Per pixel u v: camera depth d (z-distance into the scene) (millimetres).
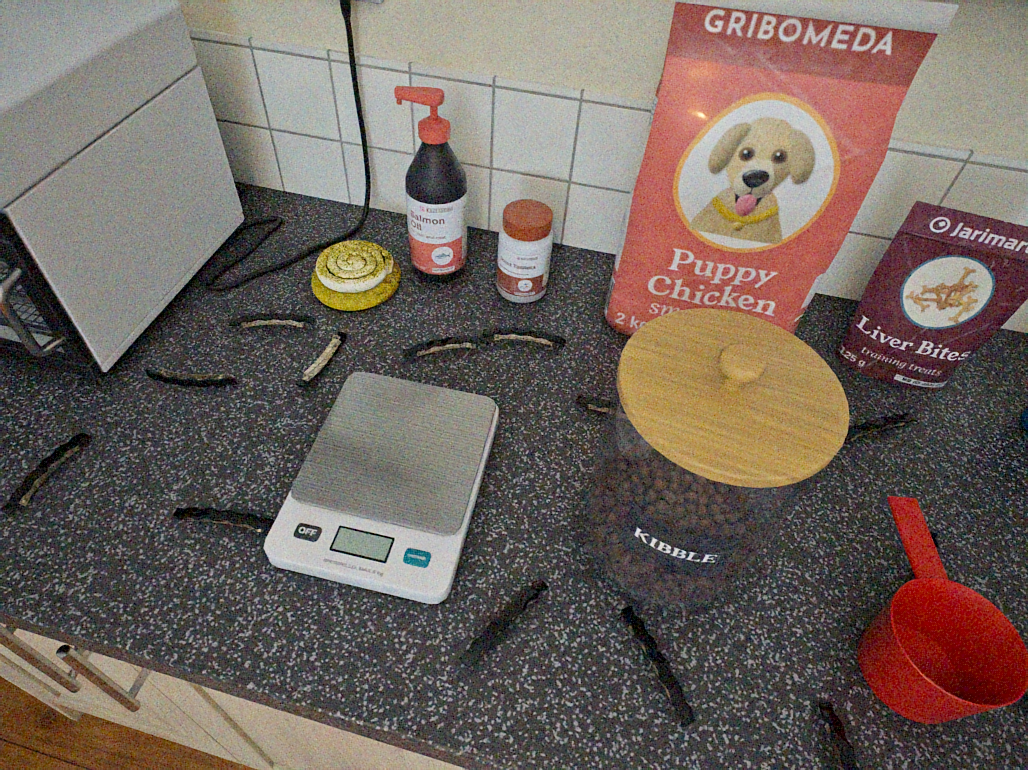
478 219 865
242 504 586
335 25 733
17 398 655
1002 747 479
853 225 739
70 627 509
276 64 778
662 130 574
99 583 533
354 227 852
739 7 523
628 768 460
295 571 541
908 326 667
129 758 1249
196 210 747
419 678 494
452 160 701
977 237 600
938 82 622
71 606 520
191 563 547
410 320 752
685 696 493
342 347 719
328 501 557
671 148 579
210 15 762
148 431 635
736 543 447
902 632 530
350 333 734
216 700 800
